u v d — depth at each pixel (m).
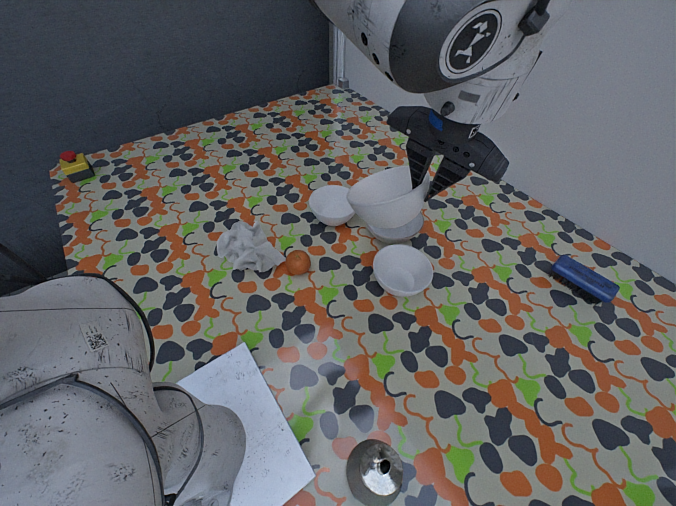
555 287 0.753
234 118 1.266
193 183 0.995
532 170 0.927
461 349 0.651
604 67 0.693
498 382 0.609
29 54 1.129
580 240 0.853
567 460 0.528
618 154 0.741
